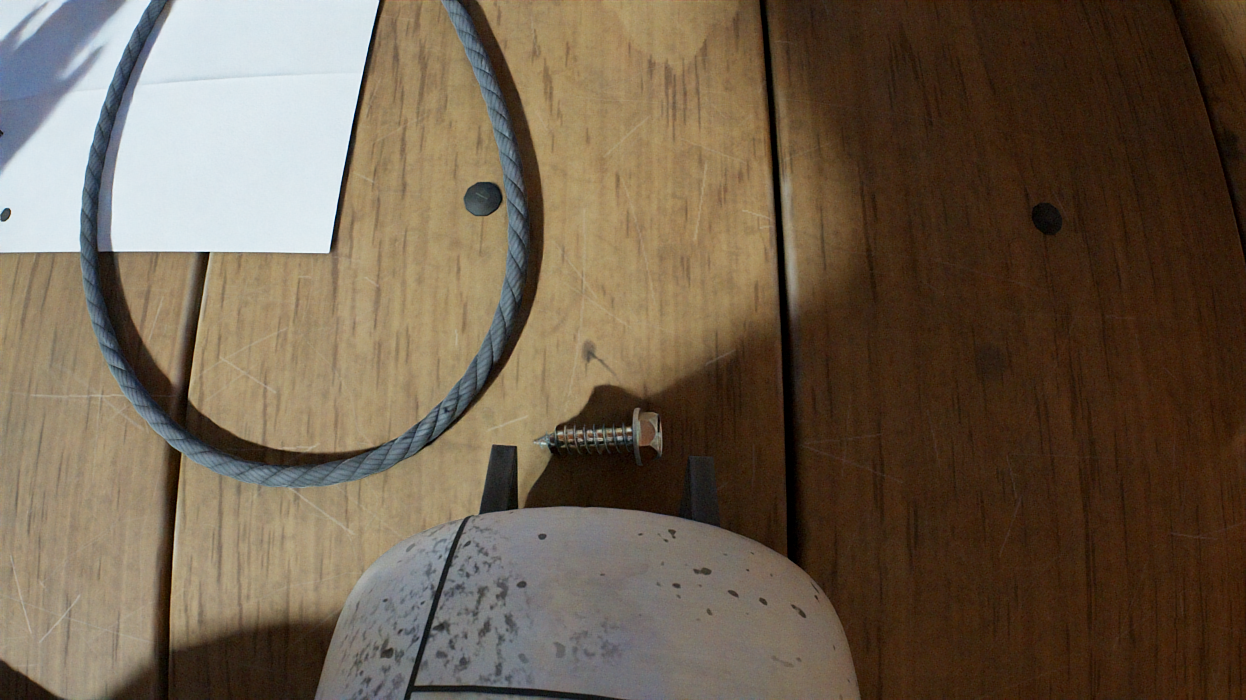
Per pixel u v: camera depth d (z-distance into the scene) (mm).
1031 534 155
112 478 156
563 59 183
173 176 174
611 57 183
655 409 162
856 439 160
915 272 170
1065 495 157
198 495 156
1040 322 167
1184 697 145
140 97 180
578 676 86
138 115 179
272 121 178
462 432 160
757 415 162
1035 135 180
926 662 148
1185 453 159
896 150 178
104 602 149
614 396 162
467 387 158
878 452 160
